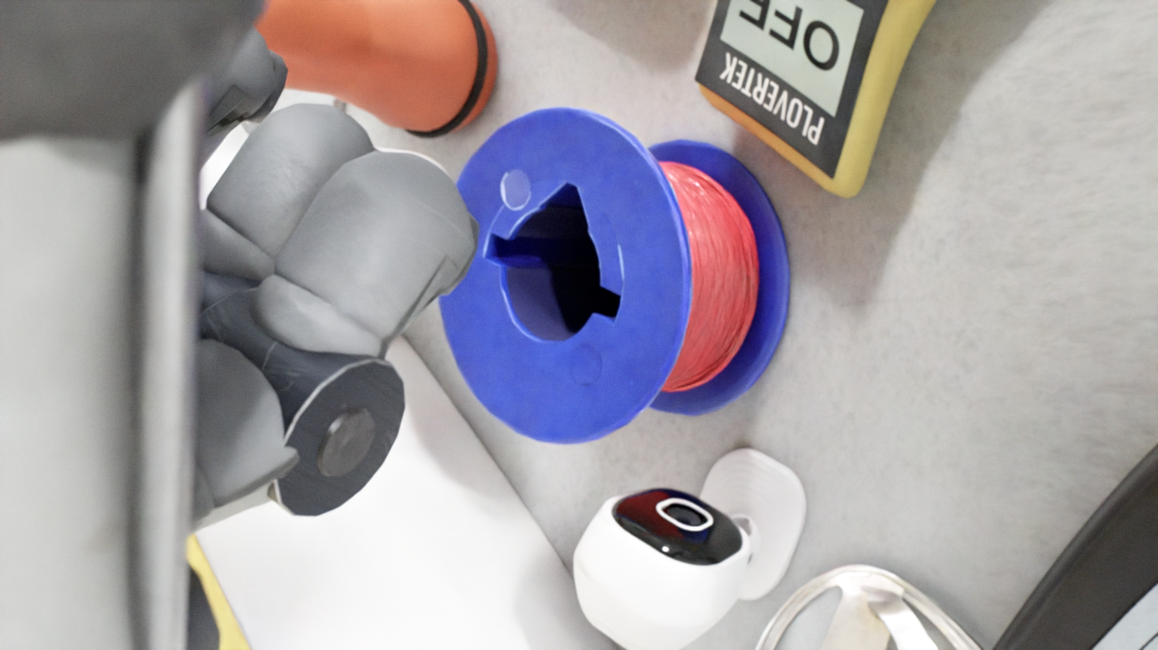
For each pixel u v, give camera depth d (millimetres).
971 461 173
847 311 218
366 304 70
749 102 220
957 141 174
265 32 314
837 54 184
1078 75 155
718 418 269
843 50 182
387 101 354
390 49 337
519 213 252
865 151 191
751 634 245
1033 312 161
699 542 202
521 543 336
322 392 68
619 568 211
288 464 68
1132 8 151
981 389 171
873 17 170
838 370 221
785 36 202
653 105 289
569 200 249
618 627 212
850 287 216
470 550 325
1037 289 160
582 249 289
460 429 379
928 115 180
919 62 181
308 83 339
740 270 239
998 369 167
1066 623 145
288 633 275
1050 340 159
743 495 253
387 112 363
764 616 241
